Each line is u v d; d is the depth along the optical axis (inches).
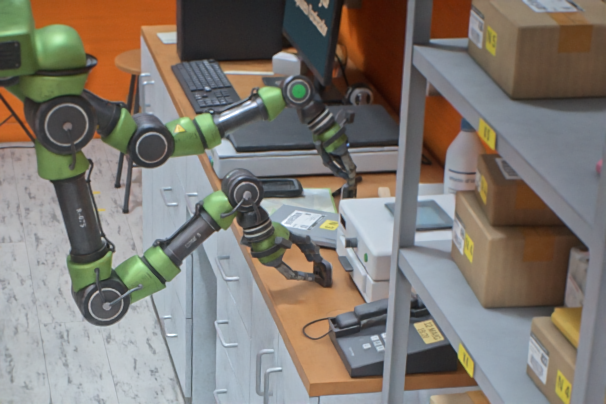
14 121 271.79
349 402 118.99
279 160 154.36
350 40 193.44
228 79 181.13
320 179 155.37
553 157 86.09
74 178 120.77
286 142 154.02
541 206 101.93
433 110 162.25
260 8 187.65
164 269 126.09
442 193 150.45
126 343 205.08
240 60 190.65
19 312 213.00
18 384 194.88
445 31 156.71
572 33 93.31
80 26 266.17
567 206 80.48
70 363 199.97
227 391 155.01
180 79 182.08
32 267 226.18
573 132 89.77
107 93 272.02
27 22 115.98
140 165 139.70
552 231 101.89
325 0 168.54
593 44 93.78
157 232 200.65
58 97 116.77
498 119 91.68
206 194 159.95
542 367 92.29
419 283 107.20
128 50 269.21
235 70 187.04
